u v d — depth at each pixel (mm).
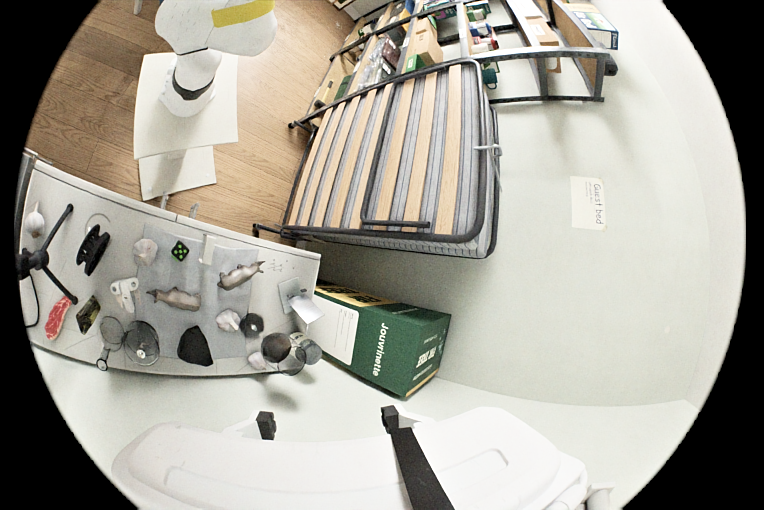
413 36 973
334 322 754
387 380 586
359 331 683
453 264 861
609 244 504
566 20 480
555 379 502
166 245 325
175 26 129
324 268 1286
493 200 822
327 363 742
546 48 474
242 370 460
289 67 1247
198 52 232
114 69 300
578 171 619
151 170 679
